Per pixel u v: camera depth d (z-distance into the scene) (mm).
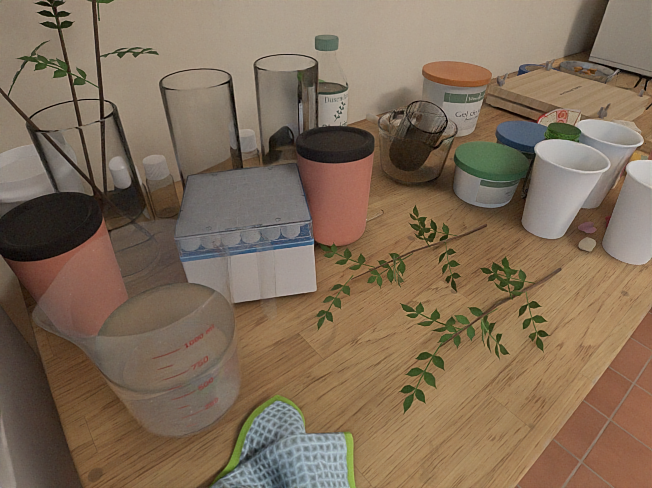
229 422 343
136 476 307
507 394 365
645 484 1072
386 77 846
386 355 398
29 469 367
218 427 340
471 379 377
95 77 511
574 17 1236
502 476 309
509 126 686
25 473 352
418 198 619
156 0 510
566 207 504
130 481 304
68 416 344
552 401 358
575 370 383
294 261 420
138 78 545
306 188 472
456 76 738
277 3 616
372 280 473
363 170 452
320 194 462
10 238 335
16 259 324
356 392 367
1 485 297
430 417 348
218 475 299
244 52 623
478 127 833
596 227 565
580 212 595
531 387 370
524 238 544
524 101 858
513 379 377
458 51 954
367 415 350
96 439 329
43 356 392
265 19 617
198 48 576
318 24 680
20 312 598
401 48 831
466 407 355
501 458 320
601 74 1154
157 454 321
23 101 473
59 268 339
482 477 309
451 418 347
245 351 401
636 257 495
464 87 730
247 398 361
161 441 329
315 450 290
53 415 560
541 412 350
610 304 450
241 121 681
